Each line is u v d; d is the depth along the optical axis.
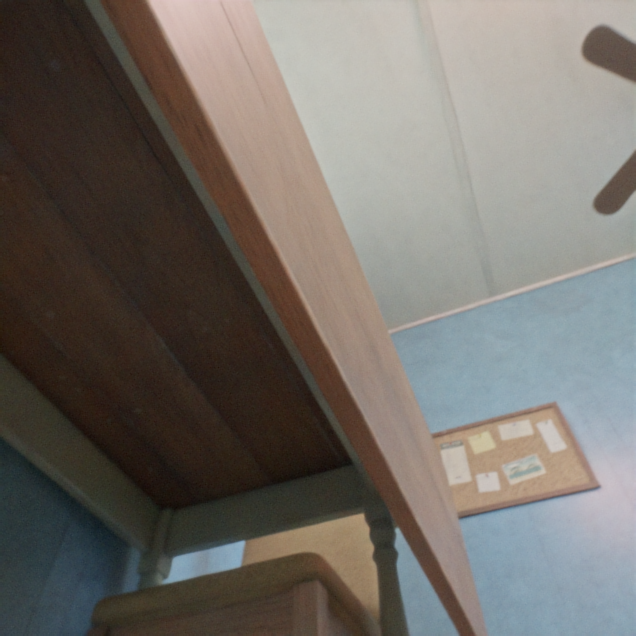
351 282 0.568
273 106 0.451
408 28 2.052
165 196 0.660
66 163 0.634
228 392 0.874
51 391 0.872
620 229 2.593
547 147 2.341
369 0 1.994
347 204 2.507
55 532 0.897
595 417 2.081
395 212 2.533
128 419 0.918
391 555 0.825
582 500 1.858
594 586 1.645
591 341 2.373
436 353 2.707
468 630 0.628
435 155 2.362
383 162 2.382
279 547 1.181
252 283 0.628
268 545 1.198
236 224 0.298
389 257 2.688
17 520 0.835
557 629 1.597
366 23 2.041
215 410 0.906
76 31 0.547
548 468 1.988
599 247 2.655
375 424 0.431
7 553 0.800
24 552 0.829
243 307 0.767
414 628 1.758
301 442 0.954
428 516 0.559
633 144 2.334
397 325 2.960
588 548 1.733
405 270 2.736
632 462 1.890
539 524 1.854
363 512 0.925
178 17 0.265
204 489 1.041
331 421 0.778
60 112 0.597
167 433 0.938
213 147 0.271
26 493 0.867
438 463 0.885
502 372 2.440
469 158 2.371
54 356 0.824
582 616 1.597
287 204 0.375
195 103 0.257
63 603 0.867
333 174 2.416
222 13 0.372
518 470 2.029
